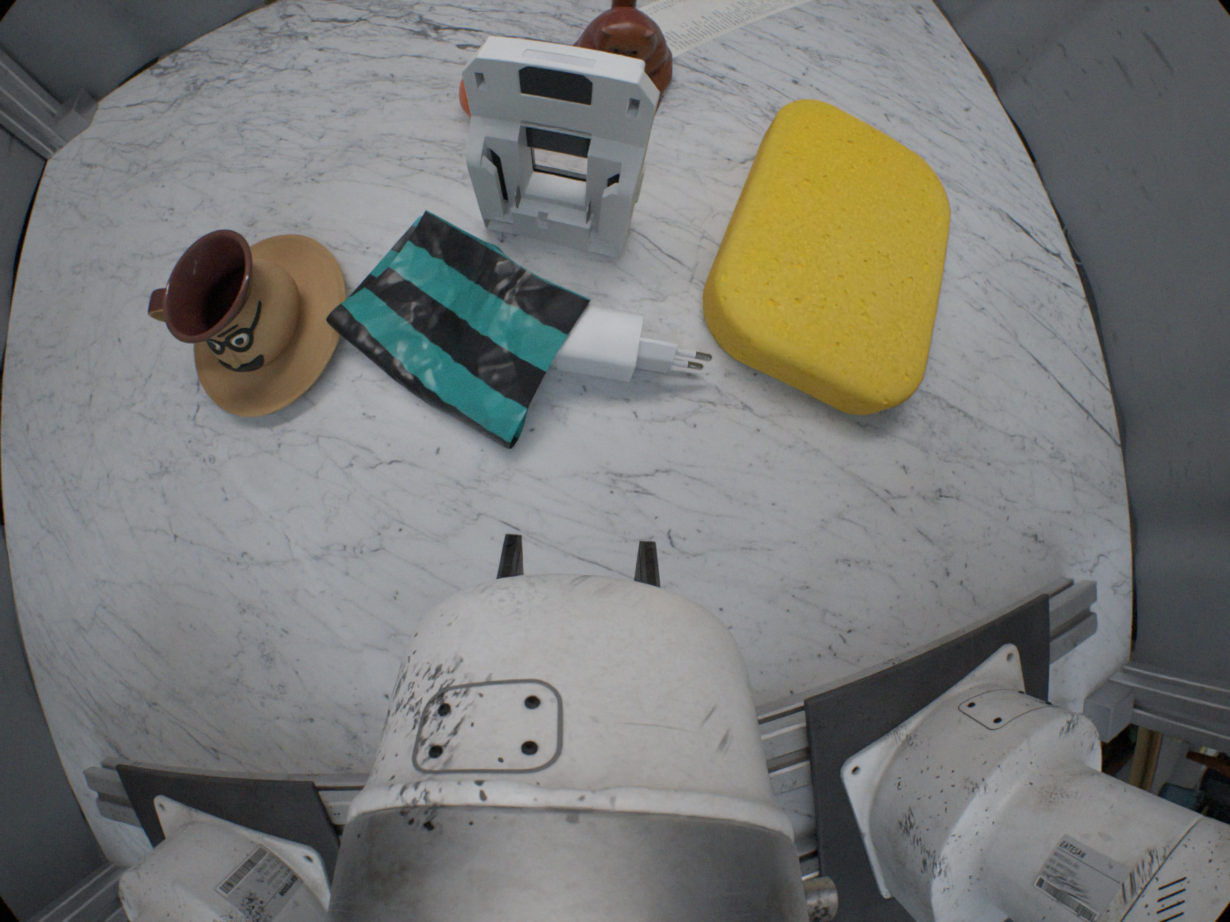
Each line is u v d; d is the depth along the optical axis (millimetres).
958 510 301
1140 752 821
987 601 299
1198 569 238
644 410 290
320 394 277
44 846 156
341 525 273
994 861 147
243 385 268
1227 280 179
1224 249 174
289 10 296
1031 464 309
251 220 281
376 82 295
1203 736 180
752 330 259
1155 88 172
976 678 241
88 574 251
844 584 291
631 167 217
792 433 296
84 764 232
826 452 296
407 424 280
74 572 249
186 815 198
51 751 220
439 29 302
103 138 273
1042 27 252
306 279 276
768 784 82
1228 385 199
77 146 269
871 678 242
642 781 69
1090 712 291
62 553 249
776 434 295
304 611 267
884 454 299
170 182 277
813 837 274
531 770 68
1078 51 224
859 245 267
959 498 302
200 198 278
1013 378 313
